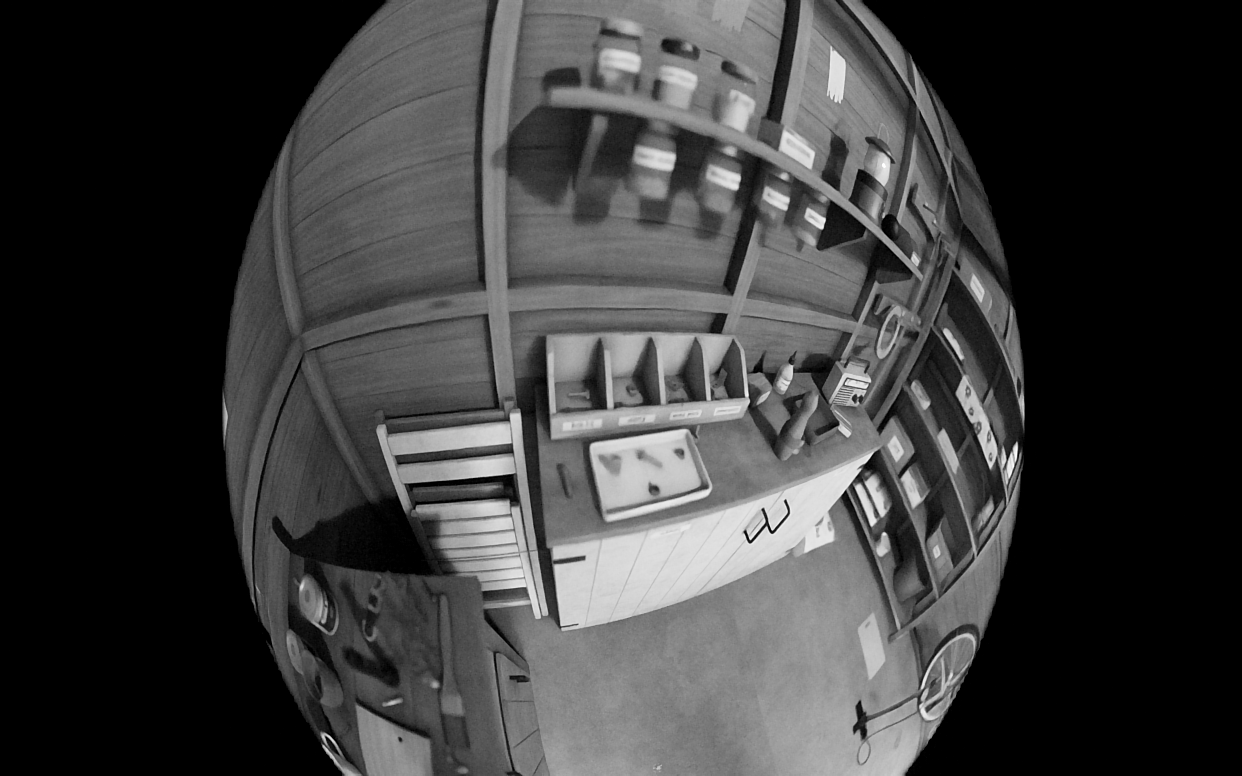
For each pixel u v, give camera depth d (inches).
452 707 11.35
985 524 23.43
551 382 24.60
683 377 32.69
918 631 42.08
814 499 36.75
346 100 7.54
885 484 61.98
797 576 57.20
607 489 23.75
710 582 45.92
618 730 36.80
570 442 25.93
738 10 11.94
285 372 13.36
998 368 20.20
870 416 66.03
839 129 19.18
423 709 10.80
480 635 15.14
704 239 26.14
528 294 23.46
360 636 11.55
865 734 29.93
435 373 26.91
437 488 30.27
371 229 16.19
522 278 23.93
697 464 26.41
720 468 26.99
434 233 19.09
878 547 55.68
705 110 18.39
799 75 14.59
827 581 56.62
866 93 15.19
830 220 23.20
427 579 15.96
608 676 42.36
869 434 34.88
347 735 5.81
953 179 18.85
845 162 21.80
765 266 29.39
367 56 5.96
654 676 43.28
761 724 37.71
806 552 61.07
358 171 12.60
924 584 40.97
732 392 32.13
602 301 25.79
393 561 37.44
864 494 63.54
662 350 30.03
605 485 23.93
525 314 26.41
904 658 40.27
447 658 13.10
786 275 30.69
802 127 19.46
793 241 27.91
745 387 30.05
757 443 29.63
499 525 32.99
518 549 35.85
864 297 34.44
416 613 13.06
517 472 31.49
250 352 7.26
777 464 28.40
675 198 23.11
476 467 29.70
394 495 35.89
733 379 31.80
